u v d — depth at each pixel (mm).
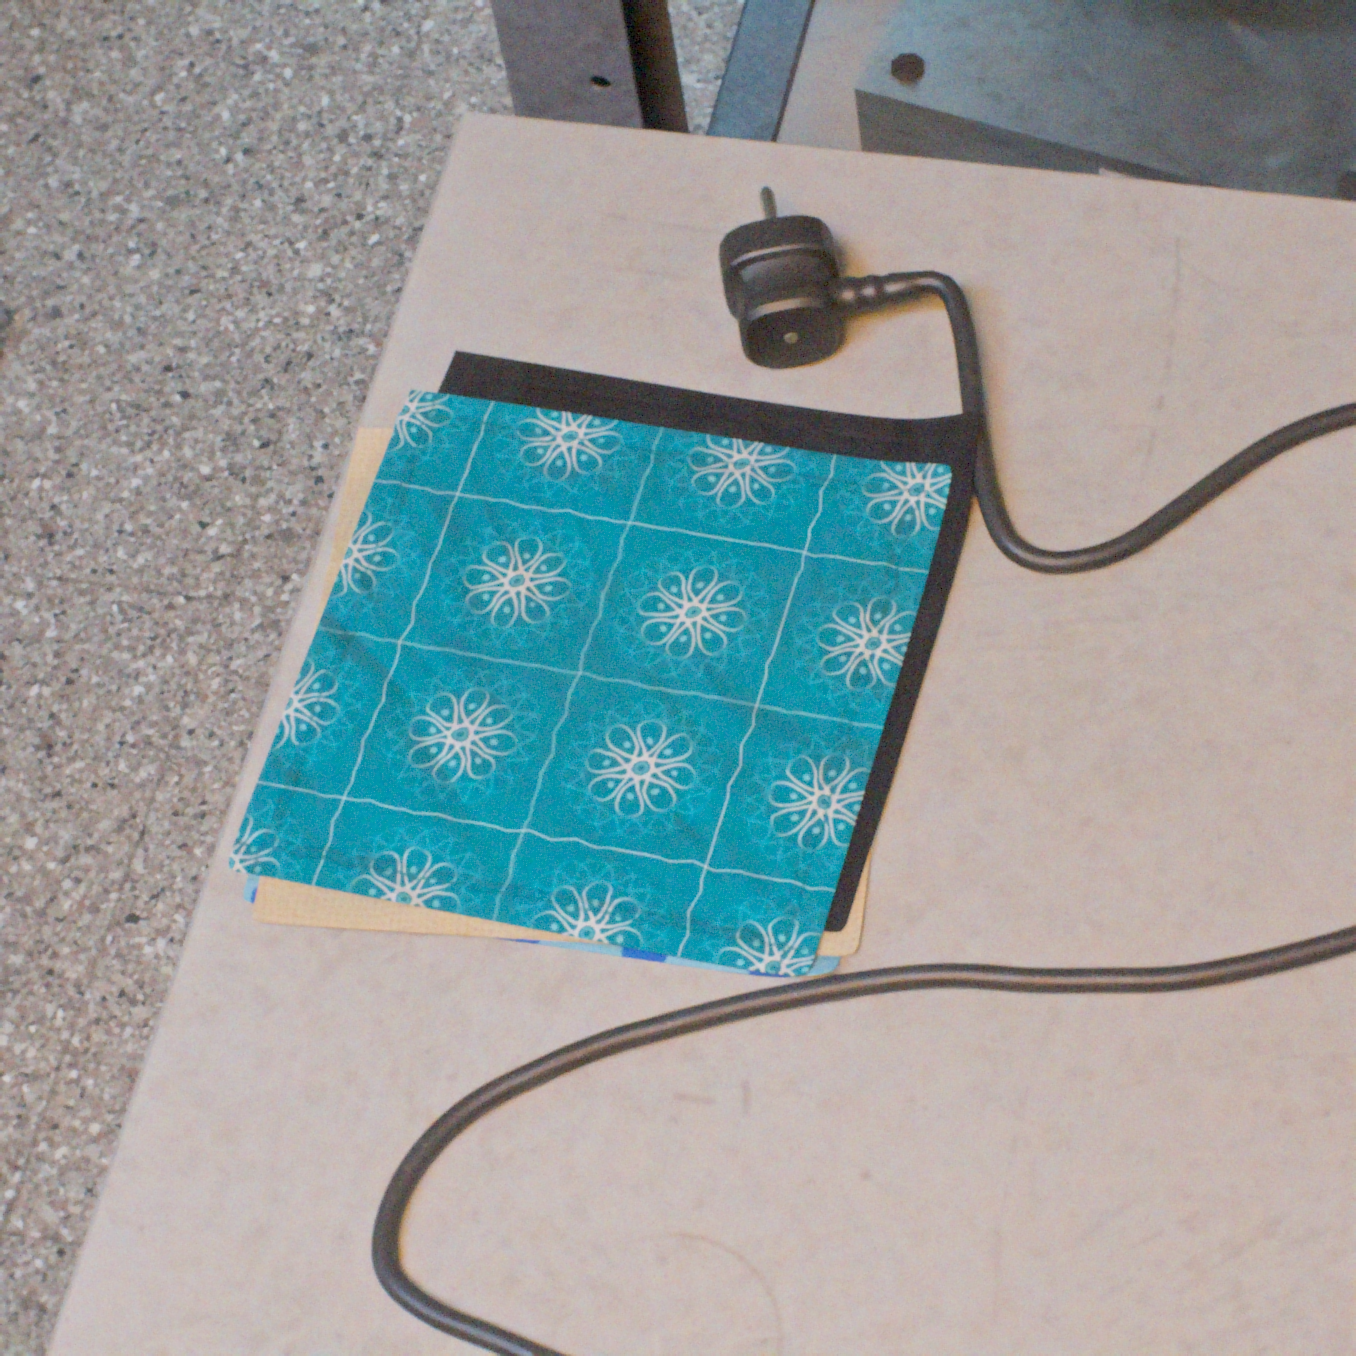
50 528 2252
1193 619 1107
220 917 1090
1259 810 1071
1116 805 1077
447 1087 1052
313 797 1103
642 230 1210
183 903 2101
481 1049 1057
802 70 1575
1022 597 1118
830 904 1064
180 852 2119
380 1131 1047
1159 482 1135
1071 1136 1023
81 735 2169
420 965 1074
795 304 1146
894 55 1509
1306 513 1123
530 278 1205
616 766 1097
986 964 1047
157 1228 1038
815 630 1115
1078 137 1476
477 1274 1020
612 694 1111
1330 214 1183
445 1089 1052
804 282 1152
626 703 1108
